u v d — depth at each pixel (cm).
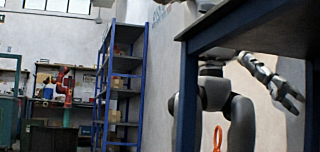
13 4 693.9
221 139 156.8
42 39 696.5
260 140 135.4
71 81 593.3
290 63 119.3
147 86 365.3
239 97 112.7
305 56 98.8
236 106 110.8
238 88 161.2
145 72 382.1
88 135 658.3
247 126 108.0
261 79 115.8
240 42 90.3
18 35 687.8
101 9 729.2
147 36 386.2
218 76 111.7
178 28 271.3
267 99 133.8
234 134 109.3
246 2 59.2
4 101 421.1
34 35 694.3
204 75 113.4
